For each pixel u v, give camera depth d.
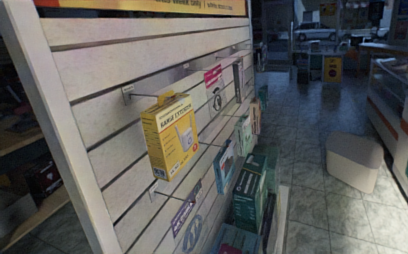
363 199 1.588
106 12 4.597
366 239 1.304
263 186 0.963
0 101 2.931
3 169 1.160
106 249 0.386
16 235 1.259
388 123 2.049
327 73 4.137
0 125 1.445
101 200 0.374
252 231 0.851
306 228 1.393
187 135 0.434
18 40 0.263
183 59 0.619
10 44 0.273
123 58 0.416
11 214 1.294
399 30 5.066
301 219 1.458
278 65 6.443
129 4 0.440
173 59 0.572
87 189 0.349
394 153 1.903
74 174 0.329
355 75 4.748
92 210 0.358
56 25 0.303
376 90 2.627
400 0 4.880
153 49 0.497
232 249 0.667
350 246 1.269
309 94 3.840
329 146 1.824
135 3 0.455
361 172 1.601
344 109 3.139
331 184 1.747
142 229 0.477
